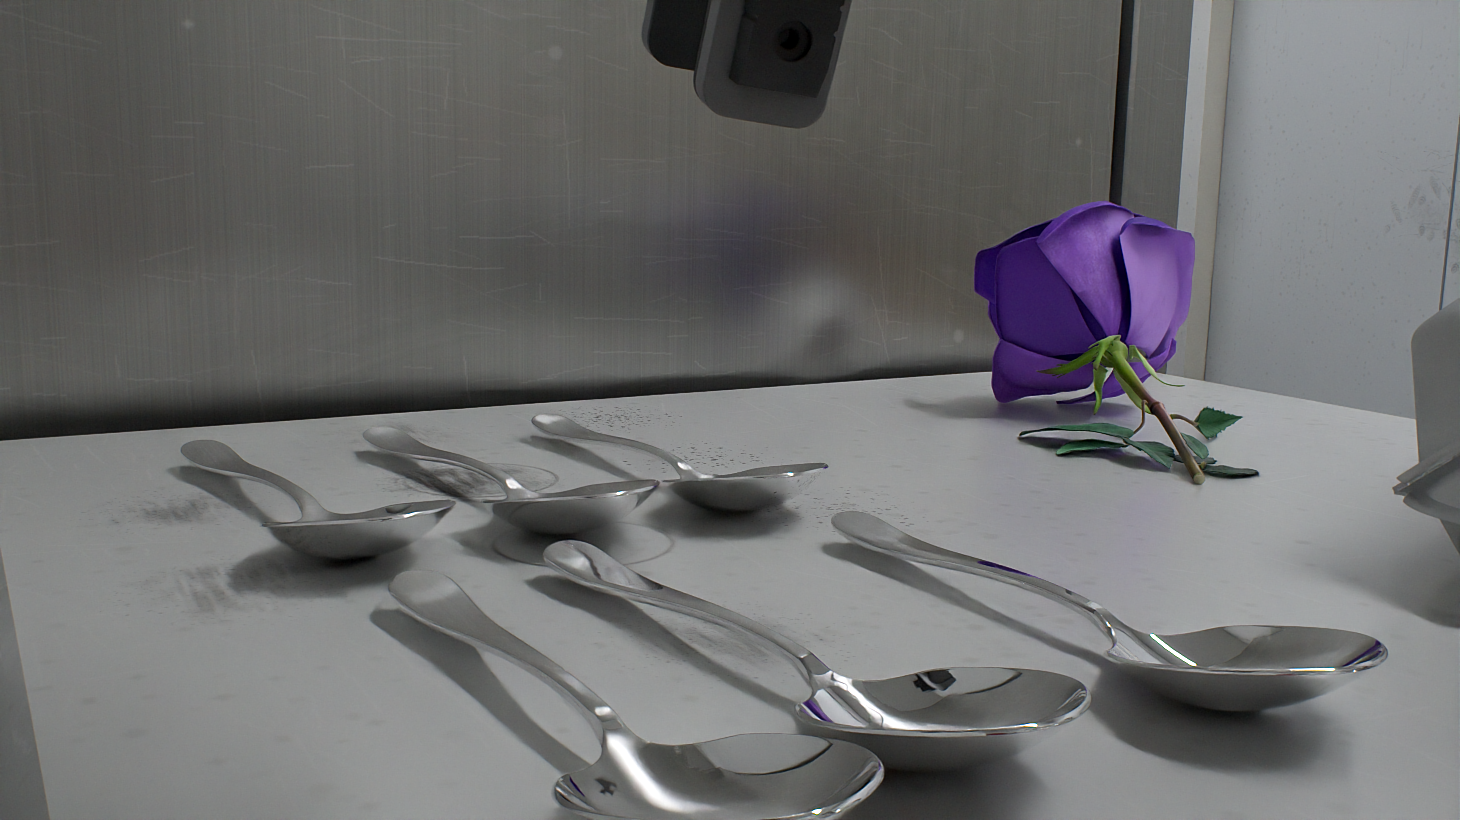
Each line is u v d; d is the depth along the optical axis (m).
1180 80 0.874
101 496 0.451
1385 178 2.084
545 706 0.285
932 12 0.772
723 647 0.322
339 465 0.504
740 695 0.293
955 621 0.344
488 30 0.651
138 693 0.287
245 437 0.550
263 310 0.621
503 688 0.294
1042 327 0.627
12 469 0.486
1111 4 0.834
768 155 0.736
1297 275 2.230
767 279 0.748
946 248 0.803
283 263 0.622
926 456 0.541
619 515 0.402
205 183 0.601
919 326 0.802
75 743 0.262
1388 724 0.285
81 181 0.577
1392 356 2.094
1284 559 0.405
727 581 0.373
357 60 0.624
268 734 0.268
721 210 0.727
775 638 0.296
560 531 0.401
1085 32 0.828
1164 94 0.869
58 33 0.564
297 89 0.613
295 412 0.635
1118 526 0.439
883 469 0.516
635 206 0.703
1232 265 2.341
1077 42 0.826
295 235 0.623
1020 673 0.273
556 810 0.239
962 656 0.319
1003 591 0.369
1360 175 2.120
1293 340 2.245
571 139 0.680
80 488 0.461
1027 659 0.318
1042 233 0.621
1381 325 2.106
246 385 0.622
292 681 0.296
